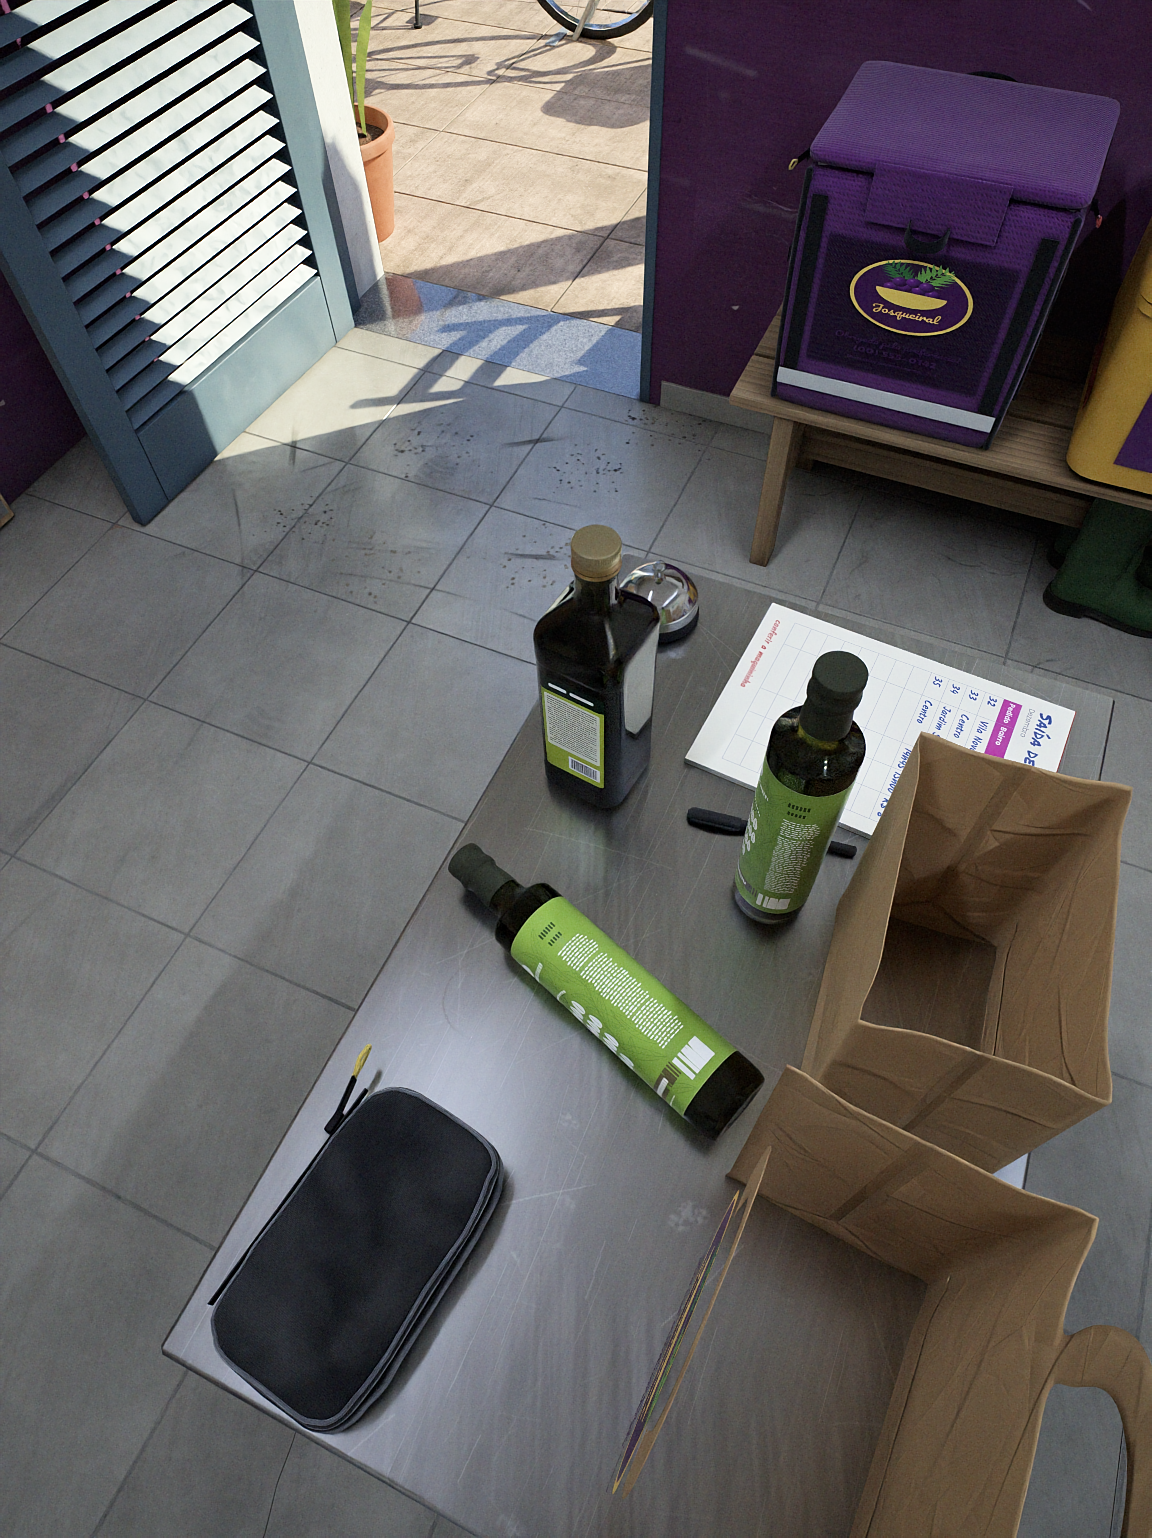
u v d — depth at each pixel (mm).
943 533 2243
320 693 2027
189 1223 1477
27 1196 1502
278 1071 1600
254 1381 588
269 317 2424
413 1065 737
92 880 1800
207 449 2391
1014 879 688
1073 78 1649
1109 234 1805
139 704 2022
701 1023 696
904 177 1449
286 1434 1329
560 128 3350
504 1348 635
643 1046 686
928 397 1713
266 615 2150
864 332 1670
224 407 2390
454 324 2735
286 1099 1574
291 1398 582
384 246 2963
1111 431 1604
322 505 2340
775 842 682
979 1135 585
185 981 1688
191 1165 1522
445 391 2570
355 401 2555
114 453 2145
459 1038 747
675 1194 683
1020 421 1807
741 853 751
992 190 1415
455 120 3398
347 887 1780
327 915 1750
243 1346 596
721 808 854
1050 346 1929
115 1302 1421
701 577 1006
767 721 895
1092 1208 1461
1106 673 2012
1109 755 1901
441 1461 603
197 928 1742
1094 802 597
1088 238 1825
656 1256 662
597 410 2513
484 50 3703
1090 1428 1313
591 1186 687
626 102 3446
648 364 2432
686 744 892
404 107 3461
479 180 3168
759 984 766
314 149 2399
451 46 3728
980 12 1631
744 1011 754
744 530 2263
